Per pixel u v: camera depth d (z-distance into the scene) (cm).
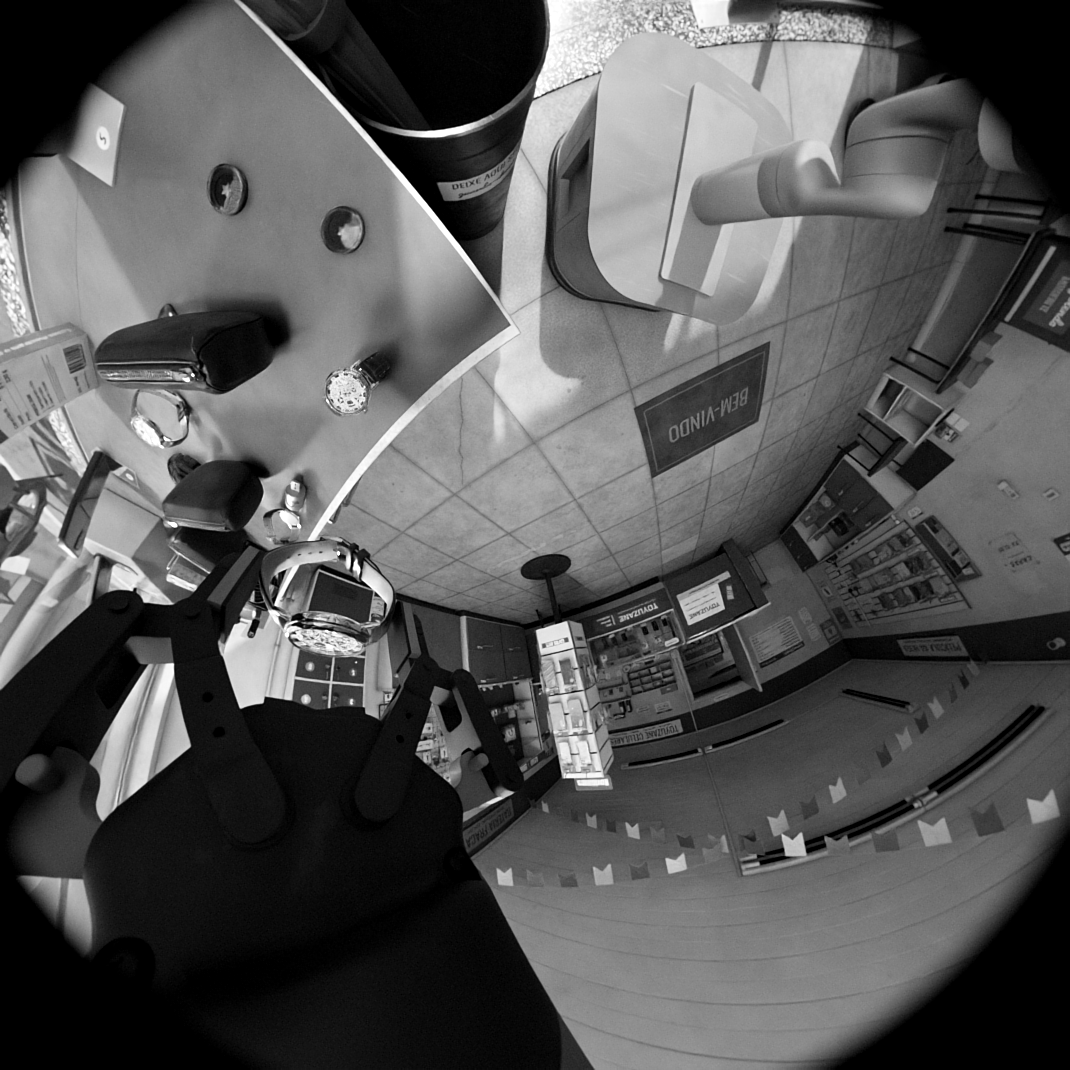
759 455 115.0
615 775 214.5
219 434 13.7
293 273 7.5
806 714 133.2
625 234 21.1
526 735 233.8
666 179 12.5
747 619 297.5
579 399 77.7
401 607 10.7
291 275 7.6
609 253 24.1
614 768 236.0
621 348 62.8
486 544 143.7
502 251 36.9
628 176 13.1
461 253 10.7
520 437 87.7
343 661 112.1
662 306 31.6
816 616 220.1
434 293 12.8
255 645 79.9
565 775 84.0
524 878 69.1
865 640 130.4
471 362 18.4
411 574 160.3
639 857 71.1
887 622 97.3
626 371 69.8
